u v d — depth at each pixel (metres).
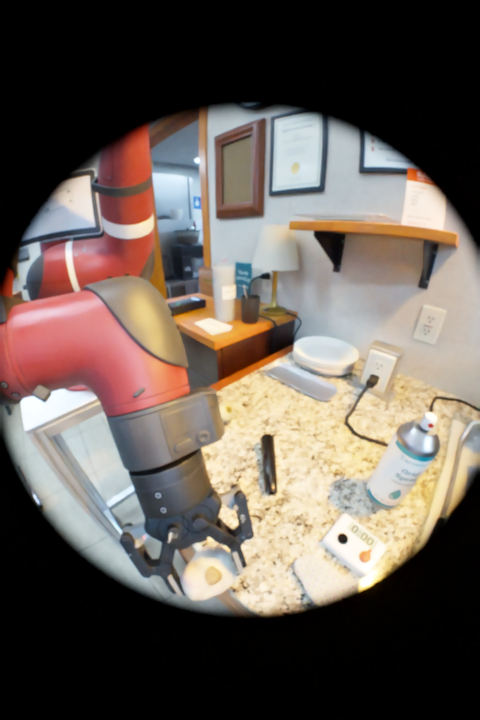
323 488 0.398
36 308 0.157
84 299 0.172
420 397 0.628
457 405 0.589
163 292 2.120
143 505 0.190
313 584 0.251
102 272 0.462
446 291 0.568
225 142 0.883
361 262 0.718
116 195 0.345
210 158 1.011
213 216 1.145
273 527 0.340
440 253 0.545
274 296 0.919
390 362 0.571
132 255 0.461
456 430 0.498
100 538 0.990
